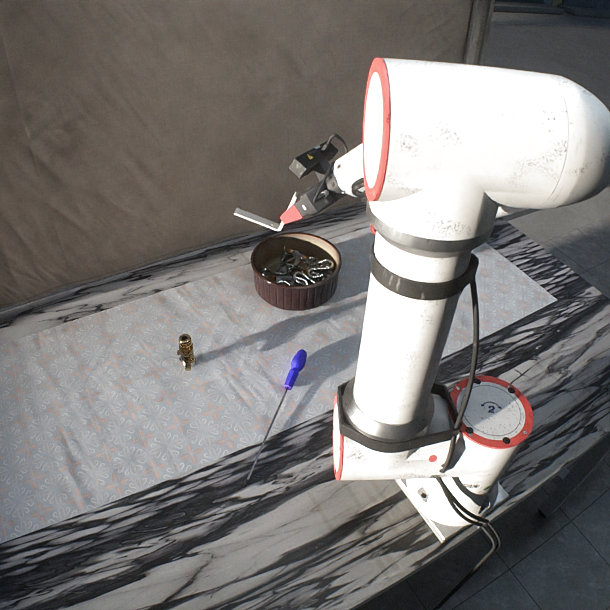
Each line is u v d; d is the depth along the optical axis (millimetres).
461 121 337
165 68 929
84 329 1030
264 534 725
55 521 717
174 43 905
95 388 917
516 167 350
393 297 461
